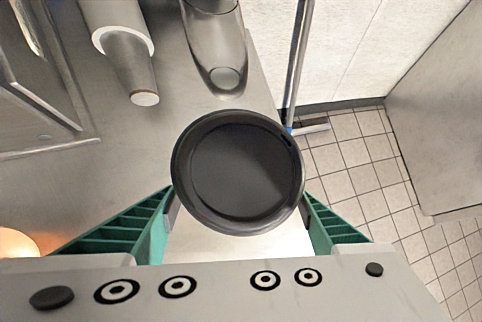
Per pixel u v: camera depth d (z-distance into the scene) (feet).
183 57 0.947
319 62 2.758
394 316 0.234
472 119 3.225
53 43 0.679
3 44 0.483
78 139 0.741
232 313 0.172
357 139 4.459
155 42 0.882
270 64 2.444
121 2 0.689
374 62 3.190
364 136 4.534
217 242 1.067
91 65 0.767
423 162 4.379
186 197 0.316
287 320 0.187
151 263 0.253
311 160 4.015
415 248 5.149
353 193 4.441
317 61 2.725
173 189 0.348
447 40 2.930
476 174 3.595
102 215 0.816
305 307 0.204
